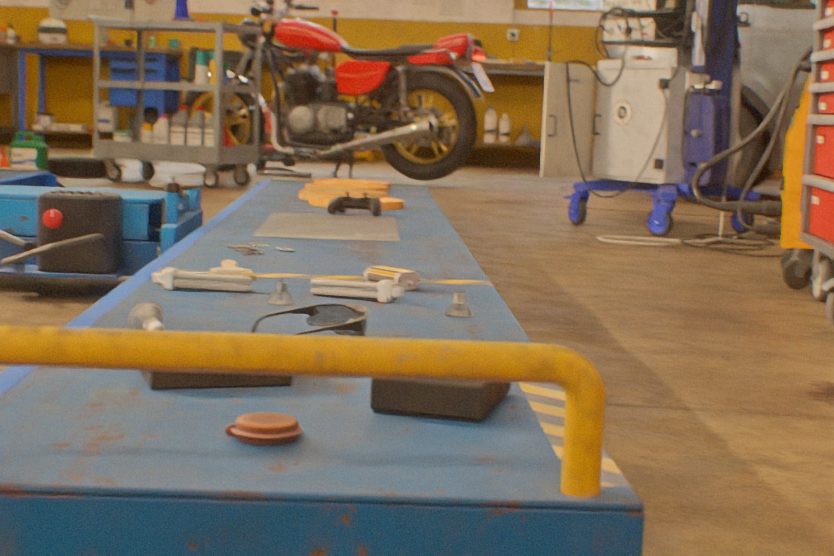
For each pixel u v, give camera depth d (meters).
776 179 11.161
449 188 8.293
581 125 5.841
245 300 2.197
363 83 8.487
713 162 4.312
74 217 3.181
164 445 1.267
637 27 5.684
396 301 2.253
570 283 3.944
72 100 12.068
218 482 1.152
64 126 11.711
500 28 11.712
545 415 1.452
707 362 2.763
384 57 8.444
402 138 8.328
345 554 1.137
